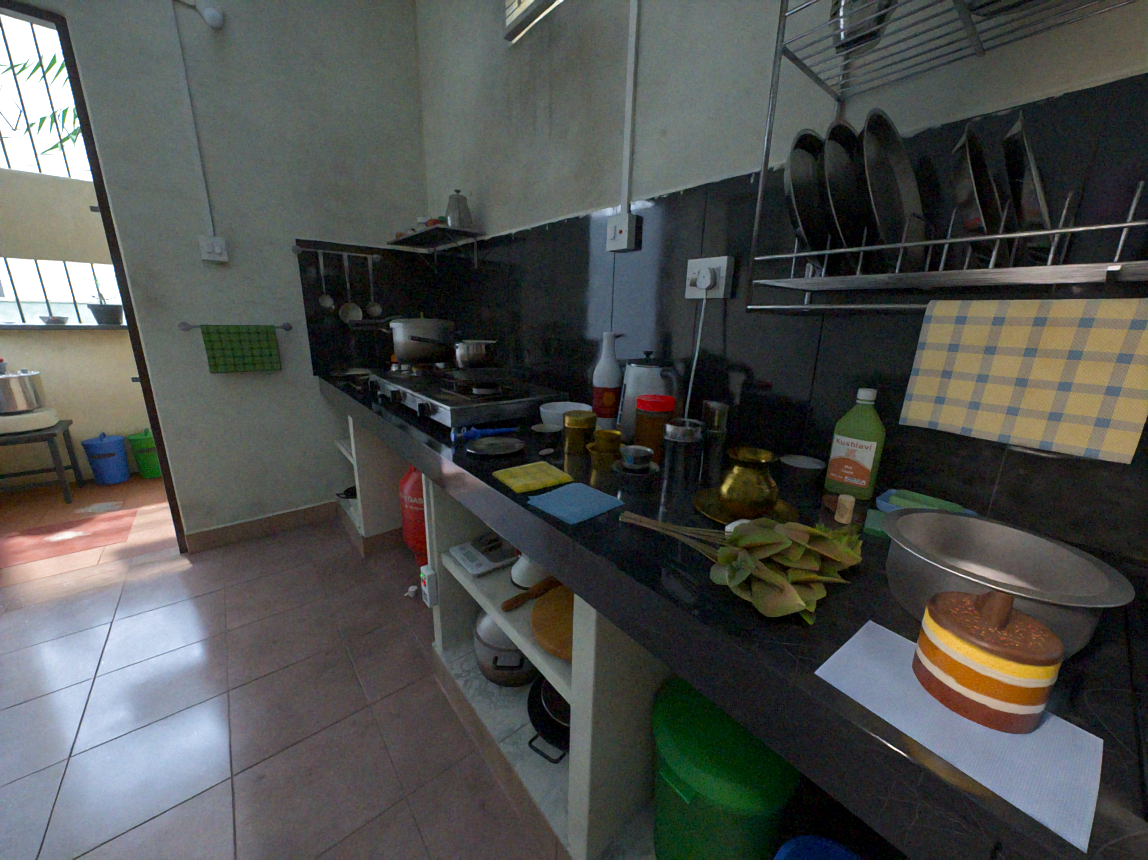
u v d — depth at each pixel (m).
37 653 1.378
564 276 1.474
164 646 1.417
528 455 1.003
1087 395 0.455
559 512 0.704
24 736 1.115
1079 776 0.316
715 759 0.664
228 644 1.431
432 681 1.306
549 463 0.953
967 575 0.416
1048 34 0.601
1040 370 0.477
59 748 1.087
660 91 1.087
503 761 0.998
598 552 0.598
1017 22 0.621
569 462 0.962
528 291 1.652
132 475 2.828
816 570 0.504
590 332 1.412
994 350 0.504
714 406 0.938
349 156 2.029
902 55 0.722
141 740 1.110
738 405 1.038
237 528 2.042
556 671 0.813
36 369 2.520
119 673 1.310
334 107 1.955
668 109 1.076
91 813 0.950
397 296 2.291
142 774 1.030
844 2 0.618
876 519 0.694
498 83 1.617
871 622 0.471
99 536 2.073
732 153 0.966
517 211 1.638
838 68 0.792
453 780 1.031
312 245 2.005
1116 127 0.566
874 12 0.603
